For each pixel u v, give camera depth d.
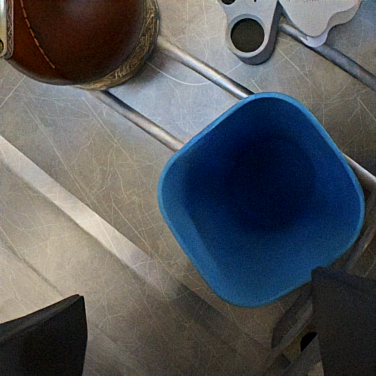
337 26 0.215
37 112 0.311
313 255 0.147
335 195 0.165
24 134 0.316
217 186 0.217
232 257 0.179
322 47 0.217
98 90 0.284
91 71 0.235
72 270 0.286
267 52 0.223
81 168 0.292
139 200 0.272
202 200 0.196
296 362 0.113
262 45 0.215
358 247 0.145
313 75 0.222
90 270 0.279
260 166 0.232
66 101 0.300
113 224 0.280
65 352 0.098
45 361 0.087
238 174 0.237
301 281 0.135
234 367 0.229
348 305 0.070
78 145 0.294
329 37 0.217
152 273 0.261
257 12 0.215
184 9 0.261
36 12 0.208
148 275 0.261
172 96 0.264
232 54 0.246
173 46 0.262
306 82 0.224
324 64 0.219
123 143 0.279
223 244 0.183
